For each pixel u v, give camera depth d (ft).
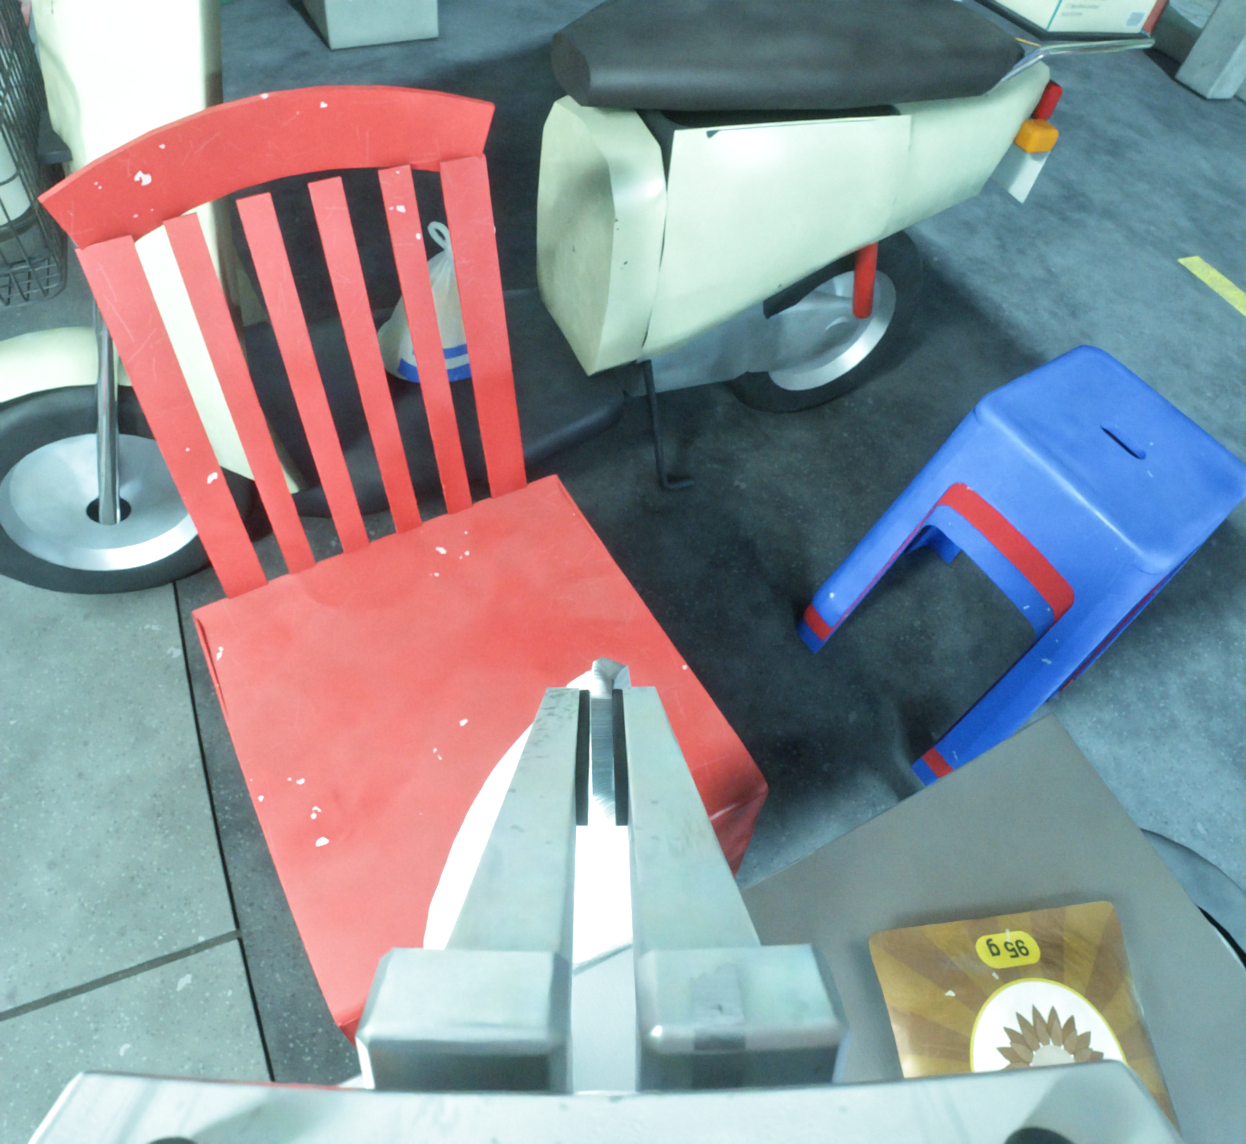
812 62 2.694
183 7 1.761
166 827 3.245
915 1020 0.981
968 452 2.883
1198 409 5.802
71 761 3.351
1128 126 9.240
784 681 4.007
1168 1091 0.958
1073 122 9.007
